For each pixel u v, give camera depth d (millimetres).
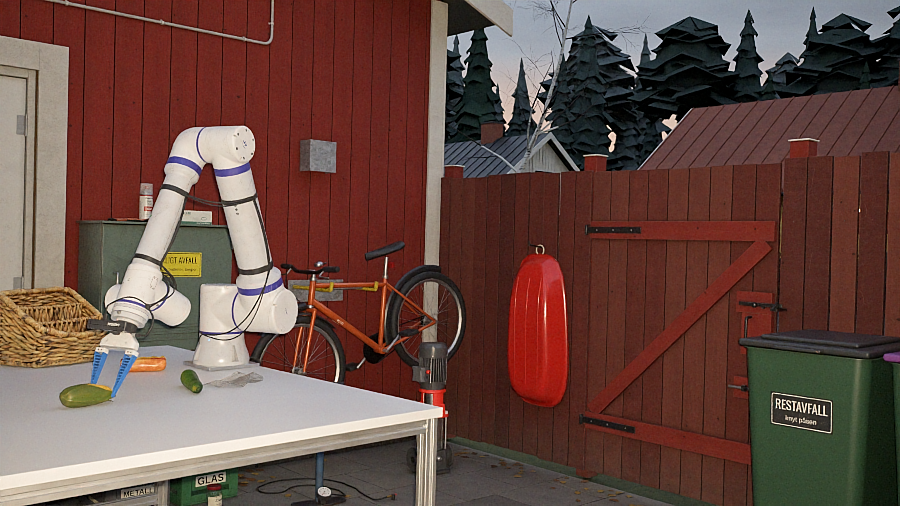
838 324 3799
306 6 5037
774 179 4026
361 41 5310
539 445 5082
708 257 4286
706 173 4288
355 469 4913
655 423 4490
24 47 3991
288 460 5059
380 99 5422
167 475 1885
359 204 5333
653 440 4465
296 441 2116
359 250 5342
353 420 2236
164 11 4459
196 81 4596
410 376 5650
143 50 4398
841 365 3156
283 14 4934
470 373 5522
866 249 3713
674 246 4419
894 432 3338
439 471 4851
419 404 2483
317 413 2315
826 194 3844
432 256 5723
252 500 4282
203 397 2503
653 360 4473
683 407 4369
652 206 4520
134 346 2398
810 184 3898
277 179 4936
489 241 5410
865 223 3717
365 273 5378
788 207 3972
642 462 4547
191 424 2138
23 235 4056
